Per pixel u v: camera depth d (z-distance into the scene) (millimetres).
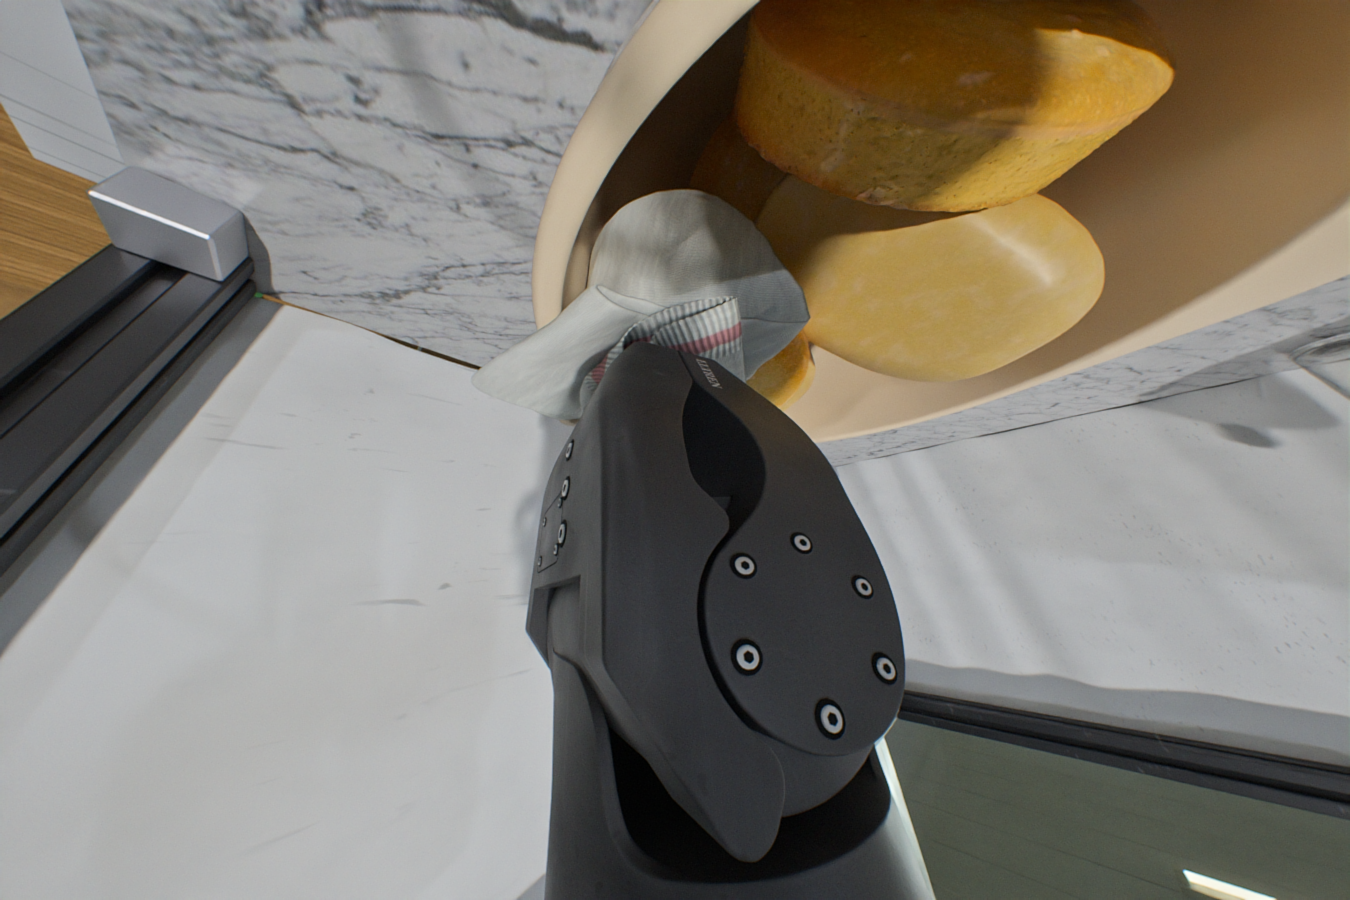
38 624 141
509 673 244
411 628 222
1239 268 101
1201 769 360
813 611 57
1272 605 381
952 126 68
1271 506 400
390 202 184
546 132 158
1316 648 358
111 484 168
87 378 150
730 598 52
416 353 305
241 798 158
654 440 67
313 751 177
